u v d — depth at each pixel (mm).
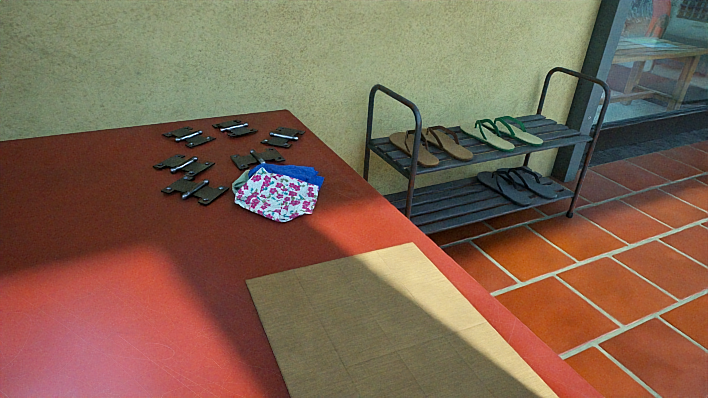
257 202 908
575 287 1497
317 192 972
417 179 1820
